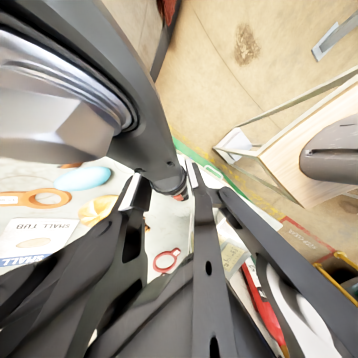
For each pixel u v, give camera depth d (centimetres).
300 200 37.1
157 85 89.7
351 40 98.8
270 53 92.8
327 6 91.1
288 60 96.0
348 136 25.5
